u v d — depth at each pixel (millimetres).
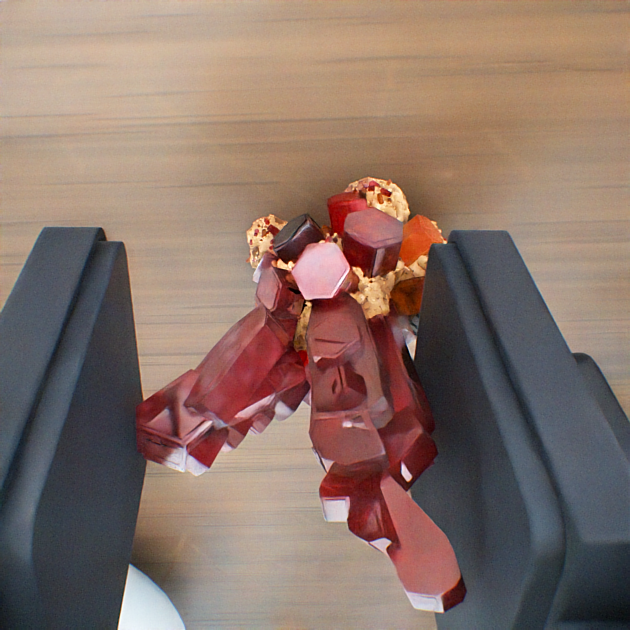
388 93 86
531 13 79
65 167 94
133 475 81
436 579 60
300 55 83
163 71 84
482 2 78
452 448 68
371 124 90
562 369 58
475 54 83
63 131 90
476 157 93
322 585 194
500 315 64
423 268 92
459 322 66
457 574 59
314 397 75
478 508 60
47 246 70
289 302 90
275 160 94
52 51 83
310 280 86
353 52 83
